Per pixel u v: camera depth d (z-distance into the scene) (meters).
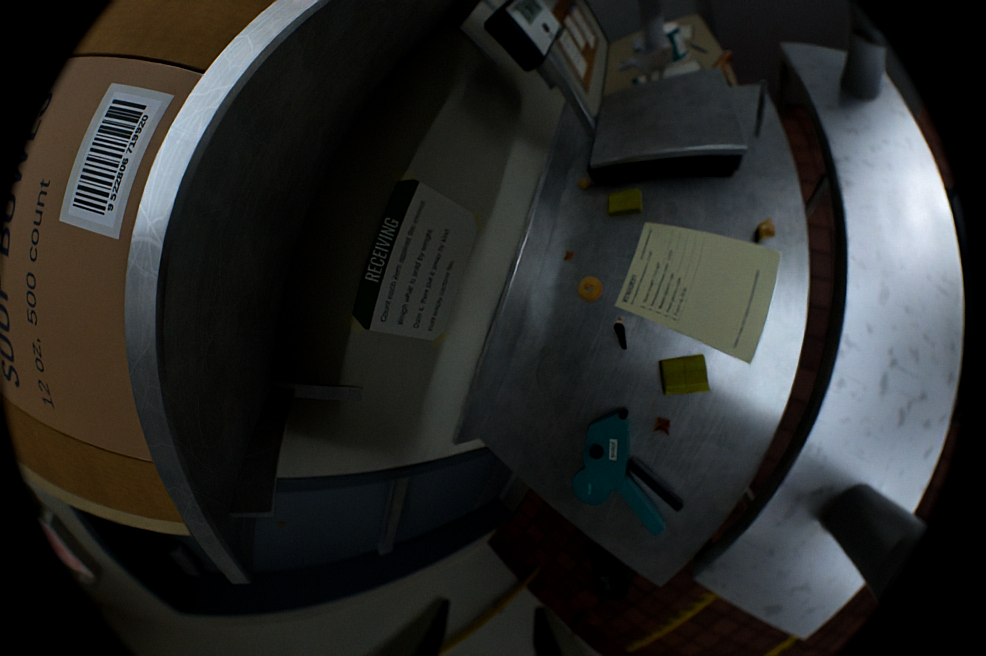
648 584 0.452
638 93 0.290
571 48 0.426
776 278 0.154
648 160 0.303
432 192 0.345
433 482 0.823
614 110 0.344
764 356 0.161
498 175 0.427
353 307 0.313
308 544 0.433
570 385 0.419
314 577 0.389
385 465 0.421
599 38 0.543
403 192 0.312
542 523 1.063
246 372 0.134
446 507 0.956
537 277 0.550
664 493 0.202
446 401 0.501
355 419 0.353
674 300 0.292
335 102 0.122
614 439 0.287
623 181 0.397
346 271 0.292
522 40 0.181
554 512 1.040
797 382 0.331
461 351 0.493
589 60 0.512
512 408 0.519
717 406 0.203
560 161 0.501
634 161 0.320
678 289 0.289
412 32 0.145
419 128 0.287
